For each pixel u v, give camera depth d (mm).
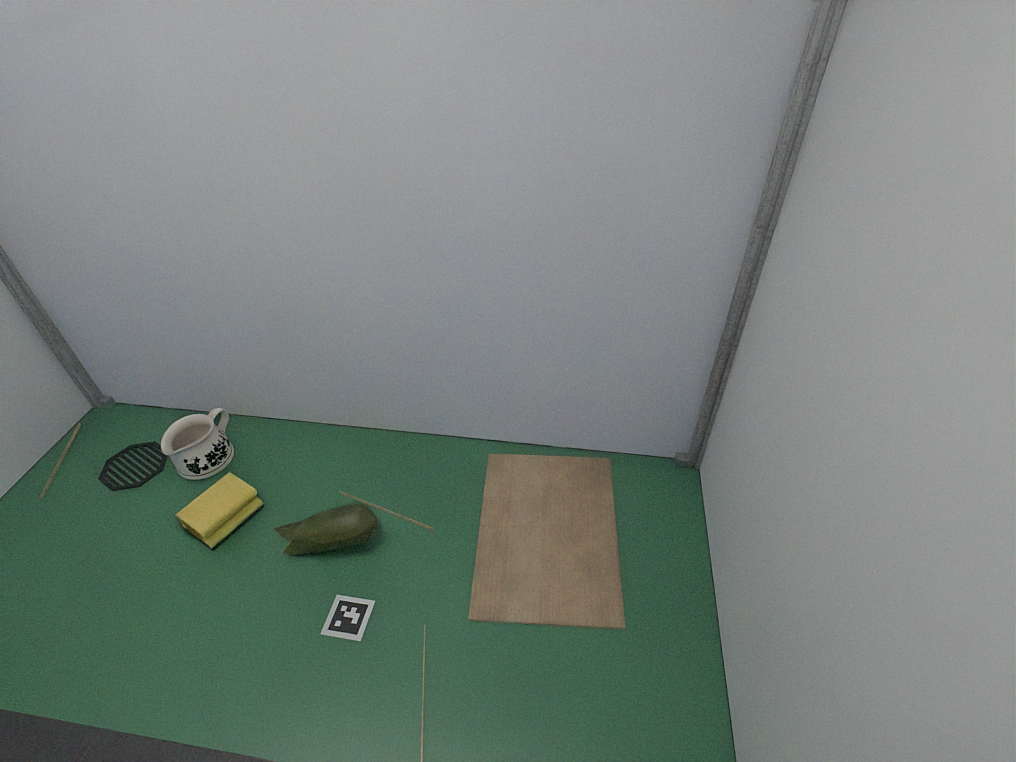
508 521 865
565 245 727
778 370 598
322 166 707
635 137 627
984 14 316
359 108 653
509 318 818
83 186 782
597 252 727
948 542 307
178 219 794
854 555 406
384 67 620
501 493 905
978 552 284
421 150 674
